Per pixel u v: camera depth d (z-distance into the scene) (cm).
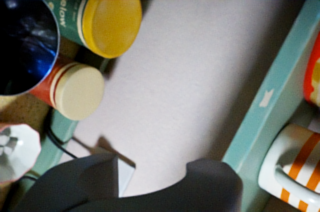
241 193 14.5
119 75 66.8
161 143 60.8
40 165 69.3
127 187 62.3
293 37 33.9
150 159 61.2
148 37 65.3
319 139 37.9
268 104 33.9
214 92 58.0
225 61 58.1
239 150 34.4
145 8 66.7
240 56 57.1
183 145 58.9
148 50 64.9
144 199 13.1
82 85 56.5
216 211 12.3
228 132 56.0
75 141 68.9
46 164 68.7
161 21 64.7
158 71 63.3
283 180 35.2
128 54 66.7
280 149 38.0
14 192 71.3
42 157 69.4
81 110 58.7
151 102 62.9
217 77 58.2
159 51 63.8
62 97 54.5
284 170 37.6
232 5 59.1
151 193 13.5
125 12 56.1
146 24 66.0
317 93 38.5
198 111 58.7
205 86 58.9
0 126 57.3
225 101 57.0
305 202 37.4
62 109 55.6
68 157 69.0
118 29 56.6
